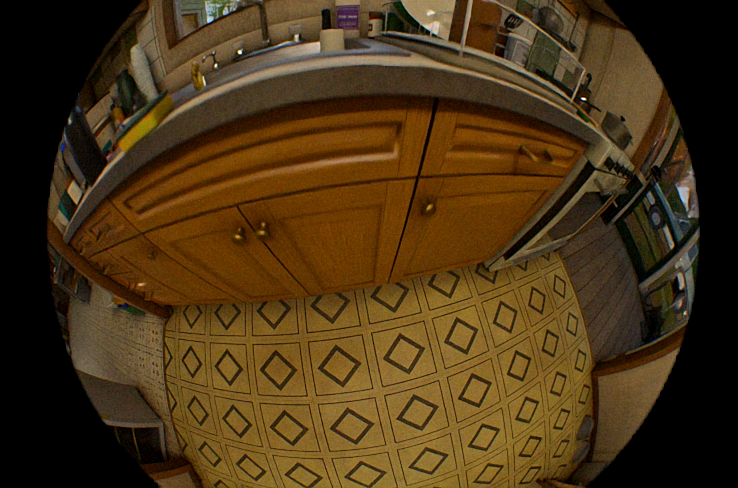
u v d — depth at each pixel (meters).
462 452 0.489
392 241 0.528
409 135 0.265
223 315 0.816
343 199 0.356
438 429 0.580
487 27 0.146
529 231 0.674
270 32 0.370
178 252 0.359
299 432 0.554
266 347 0.763
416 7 0.239
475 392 0.668
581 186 0.382
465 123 0.256
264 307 0.868
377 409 0.647
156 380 0.474
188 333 0.719
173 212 0.257
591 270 0.994
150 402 0.347
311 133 0.240
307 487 0.361
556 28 0.280
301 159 0.270
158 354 0.582
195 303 0.700
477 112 0.239
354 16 0.354
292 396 0.652
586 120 0.233
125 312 0.627
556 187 0.456
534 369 0.685
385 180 0.343
